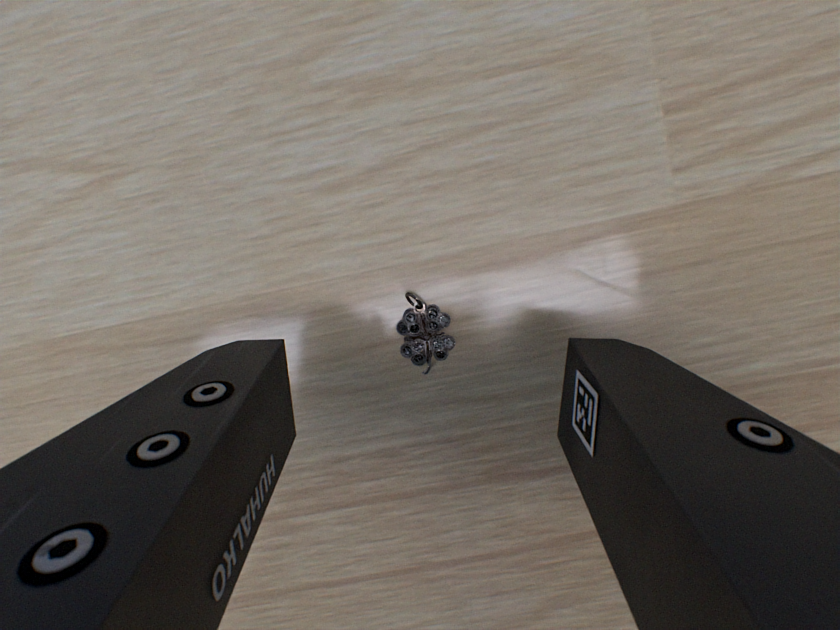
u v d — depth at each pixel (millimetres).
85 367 142
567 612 142
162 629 55
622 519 74
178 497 60
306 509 143
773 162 123
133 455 68
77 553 52
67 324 140
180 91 130
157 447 69
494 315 132
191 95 130
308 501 142
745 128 122
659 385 84
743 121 122
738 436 70
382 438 139
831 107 120
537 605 142
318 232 132
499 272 131
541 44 123
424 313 133
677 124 123
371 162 129
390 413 137
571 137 125
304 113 129
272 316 136
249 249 134
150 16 128
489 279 131
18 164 135
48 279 139
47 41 131
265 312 136
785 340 128
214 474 69
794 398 130
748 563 50
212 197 133
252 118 130
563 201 127
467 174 128
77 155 134
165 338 139
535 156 126
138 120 132
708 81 121
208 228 134
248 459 82
